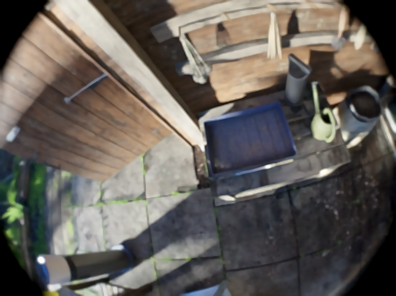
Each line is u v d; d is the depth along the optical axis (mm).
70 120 1063
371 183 1050
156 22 556
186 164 1692
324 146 835
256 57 785
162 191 1689
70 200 2116
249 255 1277
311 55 756
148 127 1567
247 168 932
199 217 1504
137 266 1538
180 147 1765
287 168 878
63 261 901
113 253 1440
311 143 867
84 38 529
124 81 822
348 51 679
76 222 1965
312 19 536
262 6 492
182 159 1720
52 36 566
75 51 720
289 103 886
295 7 475
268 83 985
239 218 1400
